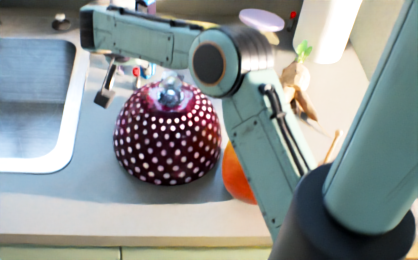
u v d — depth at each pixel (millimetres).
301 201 192
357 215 171
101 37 574
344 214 175
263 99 435
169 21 500
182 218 734
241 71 434
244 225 737
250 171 450
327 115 927
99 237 702
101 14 567
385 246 181
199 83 462
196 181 785
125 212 730
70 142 809
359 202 166
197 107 753
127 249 771
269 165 433
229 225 734
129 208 736
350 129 164
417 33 122
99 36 576
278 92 454
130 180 772
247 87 435
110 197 746
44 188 743
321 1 941
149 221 724
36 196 731
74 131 826
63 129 827
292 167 424
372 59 1271
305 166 432
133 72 885
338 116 928
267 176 437
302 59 975
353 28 1193
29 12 1058
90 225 708
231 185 712
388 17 1173
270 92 433
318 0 944
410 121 136
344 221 177
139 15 528
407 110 135
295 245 193
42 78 1062
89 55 971
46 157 781
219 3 1099
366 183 160
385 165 151
